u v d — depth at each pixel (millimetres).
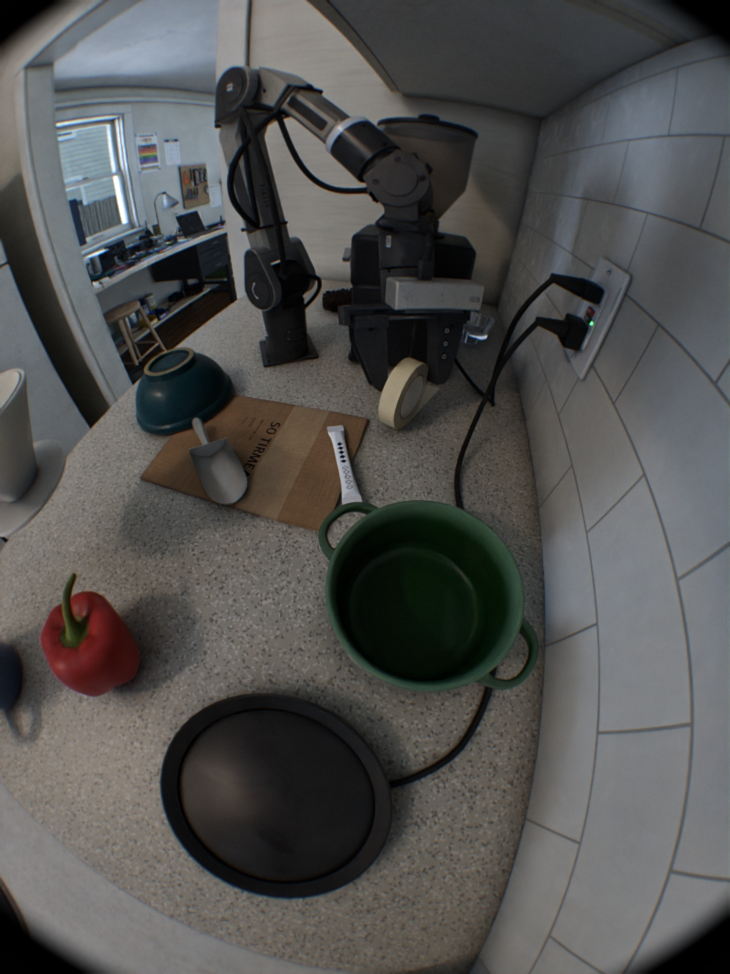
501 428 411
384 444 379
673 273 127
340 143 213
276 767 162
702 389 114
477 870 116
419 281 241
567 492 269
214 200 2614
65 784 117
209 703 197
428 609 252
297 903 96
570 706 168
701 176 70
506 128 382
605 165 179
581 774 121
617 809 79
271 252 357
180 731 163
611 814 80
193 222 2112
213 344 526
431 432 397
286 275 369
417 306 253
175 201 1809
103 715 171
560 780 135
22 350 785
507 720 198
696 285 108
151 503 309
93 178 1239
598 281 226
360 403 426
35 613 210
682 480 127
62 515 286
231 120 216
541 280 402
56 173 516
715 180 61
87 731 157
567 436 288
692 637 93
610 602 170
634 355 182
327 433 381
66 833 83
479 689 216
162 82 1007
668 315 140
